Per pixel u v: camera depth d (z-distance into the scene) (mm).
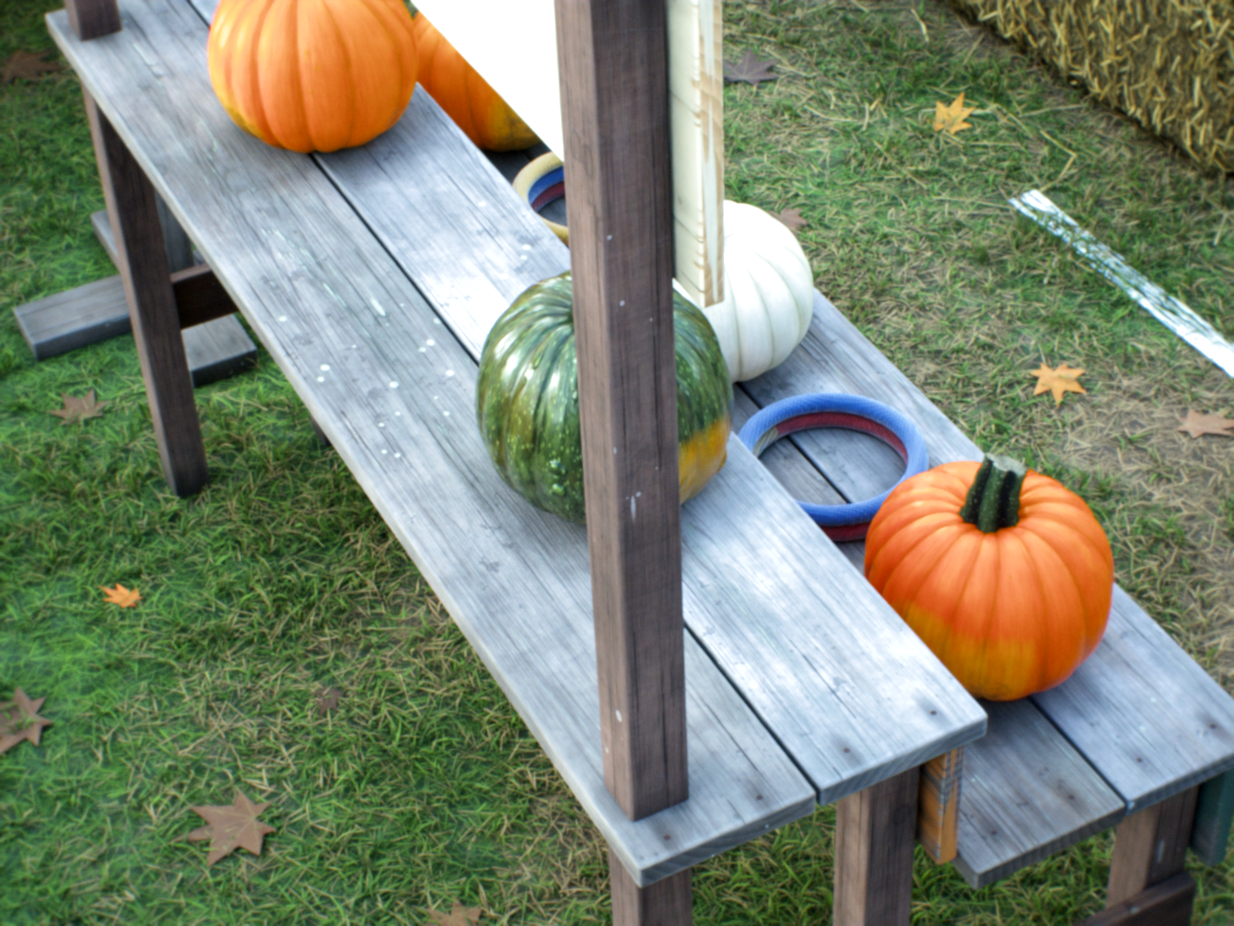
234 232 2172
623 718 1561
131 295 2662
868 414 2167
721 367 1798
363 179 2230
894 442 2159
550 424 1748
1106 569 1879
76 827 2457
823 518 2058
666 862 1601
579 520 1813
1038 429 2881
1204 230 3179
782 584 1794
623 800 1622
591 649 1750
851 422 2183
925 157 3337
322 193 2215
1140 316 3043
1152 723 1903
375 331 2052
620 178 1293
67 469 2889
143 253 2623
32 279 3193
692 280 1337
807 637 1751
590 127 1269
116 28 2452
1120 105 3372
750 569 1808
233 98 2202
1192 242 3157
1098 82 3389
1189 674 1943
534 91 1460
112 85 2375
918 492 1907
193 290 2739
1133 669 1949
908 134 3374
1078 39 3390
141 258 2626
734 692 1712
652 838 1611
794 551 1822
